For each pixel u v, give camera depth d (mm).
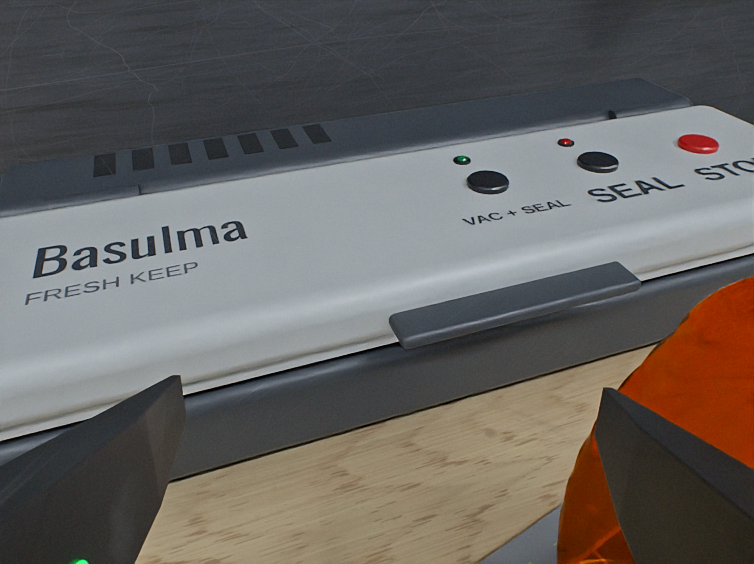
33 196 264
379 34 402
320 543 213
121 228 239
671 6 467
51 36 339
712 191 259
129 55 358
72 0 333
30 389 179
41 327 190
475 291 219
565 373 280
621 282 225
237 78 387
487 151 295
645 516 86
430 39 416
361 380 229
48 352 182
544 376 279
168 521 221
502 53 441
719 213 247
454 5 408
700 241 248
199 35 365
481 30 425
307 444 249
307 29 385
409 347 203
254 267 216
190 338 191
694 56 503
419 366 236
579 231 234
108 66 358
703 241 248
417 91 436
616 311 259
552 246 227
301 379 220
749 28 506
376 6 391
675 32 483
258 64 387
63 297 203
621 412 93
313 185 268
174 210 251
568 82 475
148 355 187
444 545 212
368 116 338
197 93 384
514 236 231
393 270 214
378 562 208
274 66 391
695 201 252
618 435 94
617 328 267
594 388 272
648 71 496
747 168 277
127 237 234
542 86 469
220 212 249
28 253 225
